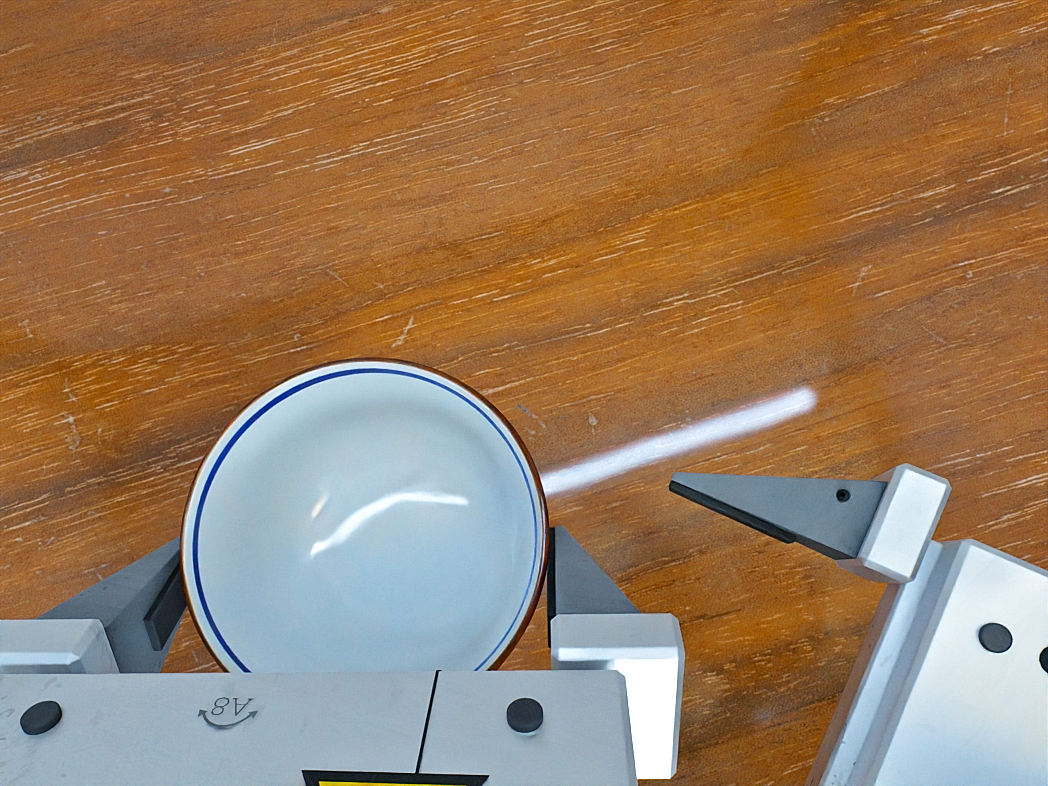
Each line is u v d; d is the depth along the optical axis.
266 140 0.481
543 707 0.137
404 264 0.469
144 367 0.465
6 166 0.483
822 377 0.456
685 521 0.447
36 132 0.485
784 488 0.192
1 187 0.481
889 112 0.475
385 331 0.465
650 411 0.455
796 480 0.192
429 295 0.467
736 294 0.463
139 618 0.181
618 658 0.151
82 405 0.463
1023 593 0.169
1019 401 0.452
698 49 0.483
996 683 0.167
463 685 0.142
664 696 0.155
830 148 0.473
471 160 0.477
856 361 0.456
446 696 0.140
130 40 0.492
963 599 0.171
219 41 0.490
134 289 0.471
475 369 0.461
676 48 0.483
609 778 0.124
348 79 0.485
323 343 0.464
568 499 0.450
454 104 0.482
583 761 0.127
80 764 0.130
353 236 0.472
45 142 0.484
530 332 0.463
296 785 0.125
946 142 0.472
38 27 0.494
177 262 0.473
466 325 0.464
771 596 0.441
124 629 0.174
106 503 0.455
